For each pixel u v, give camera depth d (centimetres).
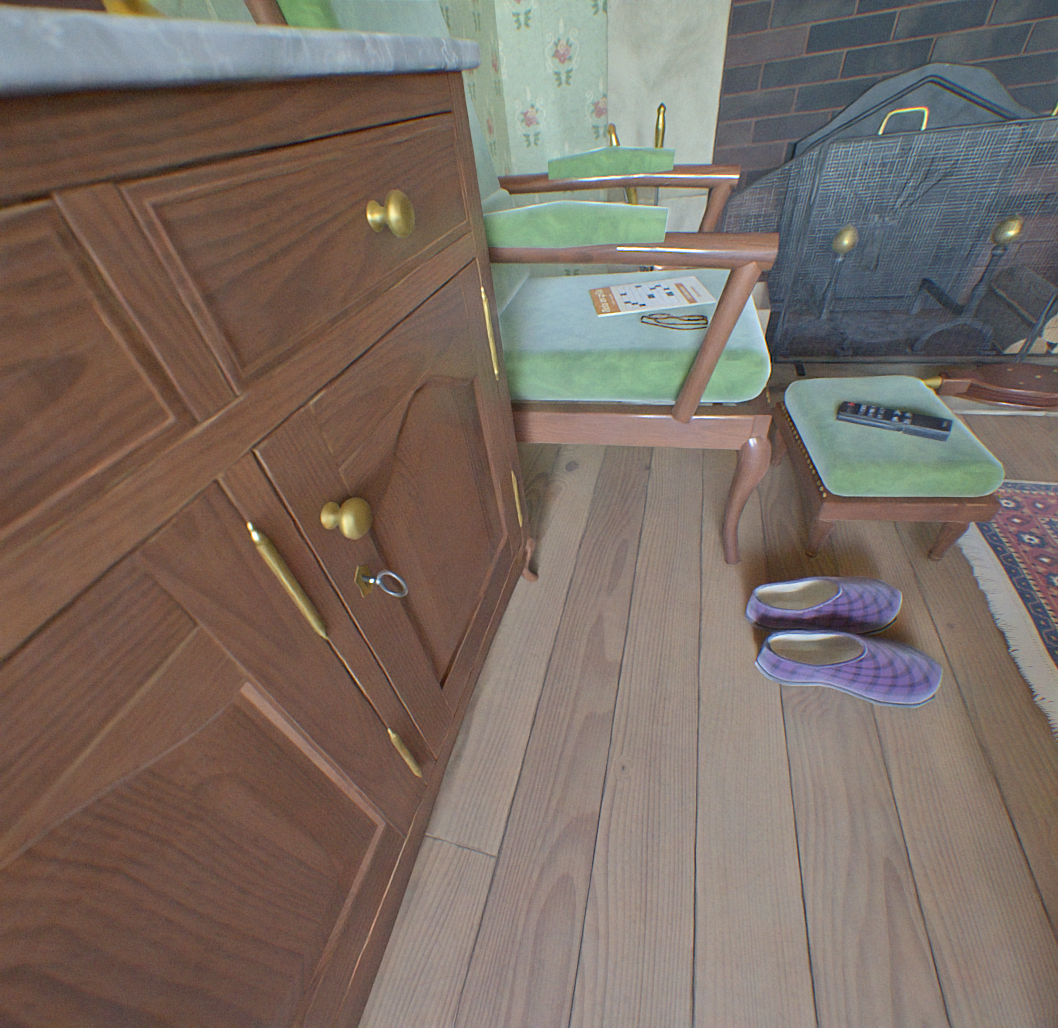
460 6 140.2
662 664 87.8
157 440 24.8
